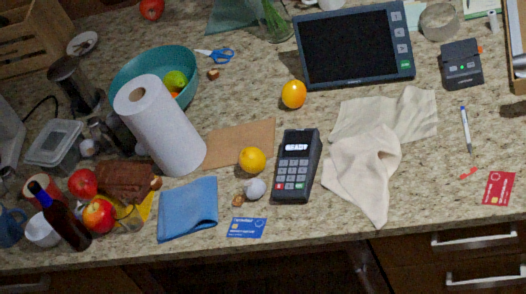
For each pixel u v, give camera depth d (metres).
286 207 1.867
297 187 1.838
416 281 1.929
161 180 2.038
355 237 1.772
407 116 1.886
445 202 1.724
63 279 2.114
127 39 2.515
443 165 1.789
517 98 1.836
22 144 2.346
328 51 2.006
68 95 2.324
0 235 2.060
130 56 2.452
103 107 2.339
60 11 2.592
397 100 1.951
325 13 1.975
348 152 1.879
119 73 2.245
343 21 1.967
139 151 2.113
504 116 1.816
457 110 1.875
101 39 2.566
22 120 2.424
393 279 1.933
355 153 1.851
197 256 1.898
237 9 2.410
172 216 1.955
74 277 2.099
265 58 2.228
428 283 1.930
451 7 2.051
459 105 1.883
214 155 2.050
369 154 1.809
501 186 1.699
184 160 2.013
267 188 1.924
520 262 1.827
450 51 1.933
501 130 1.794
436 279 1.914
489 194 1.697
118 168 2.076
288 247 1.829
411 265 1.886
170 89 2.192
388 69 1.974
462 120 1.851
